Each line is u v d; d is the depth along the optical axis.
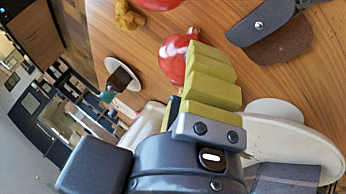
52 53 2.661
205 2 0.189
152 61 0.389
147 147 0.052
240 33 0.186
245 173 0.310
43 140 3.902
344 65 0.120
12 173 1.770
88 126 4.338
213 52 0.082
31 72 4.168
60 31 2.540
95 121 4.457
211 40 0.241
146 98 0.633
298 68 0.179
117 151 0.050
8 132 2.800
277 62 0.185
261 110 0.281
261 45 0.190
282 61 0.177
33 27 1.728
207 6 0.193
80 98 4.567
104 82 0.800
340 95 0.151
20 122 3.671
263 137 0.188
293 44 0.152
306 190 0.145
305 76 0.179
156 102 0.574
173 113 0.122
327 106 0.182
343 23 0.090
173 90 0.454
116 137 4.577
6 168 1.709
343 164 0.108
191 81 0.056
